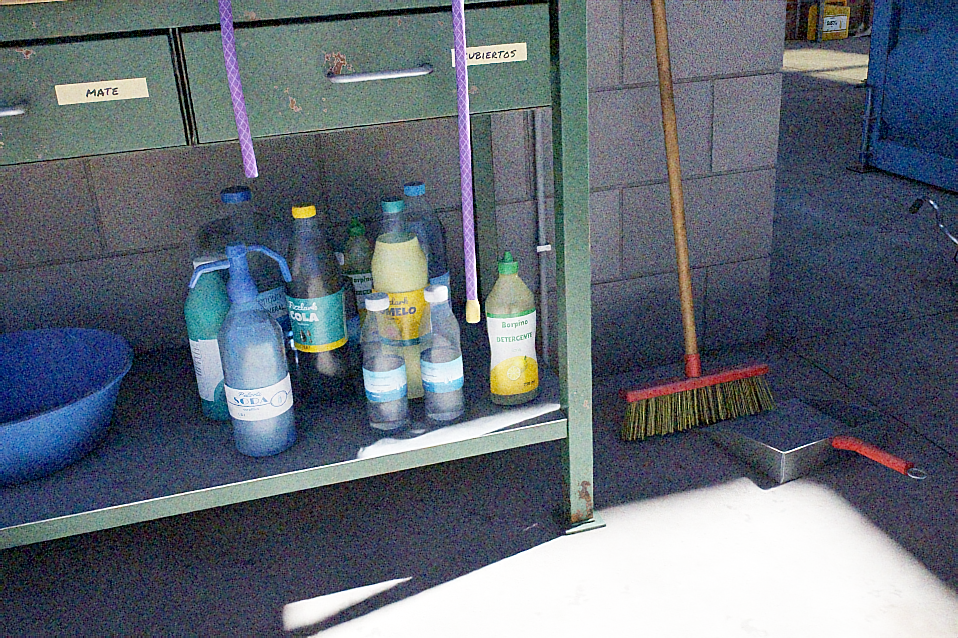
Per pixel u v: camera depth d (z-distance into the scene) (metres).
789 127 4.295
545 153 1.823
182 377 1.645
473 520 1.533
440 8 1.544
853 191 3.232
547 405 1.467
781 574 1.360
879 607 1.282
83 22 1.052
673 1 1.787
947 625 1.242
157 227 1.667
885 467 1.607
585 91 1.245
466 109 1.135
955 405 1.793
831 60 6.241
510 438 1.408
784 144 3.974
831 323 2.191
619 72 1.811
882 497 1.524
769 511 1.507
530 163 1.822
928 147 3.228
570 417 1.420
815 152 3.805
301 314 1.436
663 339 2.051
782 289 2.412
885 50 3.303
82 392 1.545
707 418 1.764
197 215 1.679
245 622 1.331
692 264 2.006
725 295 2.057
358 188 1.744
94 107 1.082
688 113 1.879
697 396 1.783
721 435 1.702
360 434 1.415
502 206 1.837
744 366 1.777
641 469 1.647
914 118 3.225
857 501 1.518
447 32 1.165
